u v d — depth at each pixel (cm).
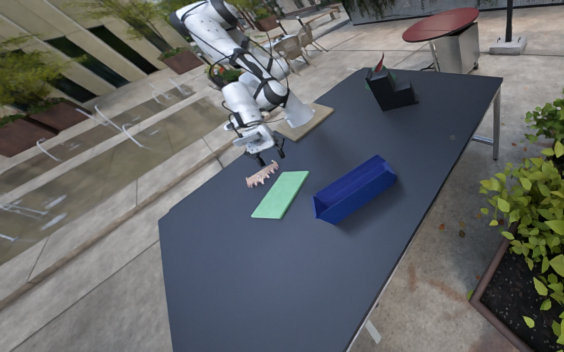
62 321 141.5
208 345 49.0
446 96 109.0
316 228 68.0
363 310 48.0
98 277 165.5
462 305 100.9
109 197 250.8
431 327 97.2
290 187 84.2
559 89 207.8
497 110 123.5
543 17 371.3
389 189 73.1
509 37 288.0
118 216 214.1
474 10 235.7
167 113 493.1
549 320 62.6
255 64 75.1
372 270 54.3
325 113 124.6
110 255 182.0
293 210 76.0
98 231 202.6
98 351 120.3
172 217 89.3
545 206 76.0
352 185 73.3
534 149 160.9
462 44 215.2
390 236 60.3
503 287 72.1
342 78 375.2
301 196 80.4
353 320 46.9
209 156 270.3
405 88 102.6
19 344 135.1
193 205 92.1
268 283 57.6
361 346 97.4
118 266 169.6
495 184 76.7
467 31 215.2
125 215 216.3
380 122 105.6
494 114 127.2
